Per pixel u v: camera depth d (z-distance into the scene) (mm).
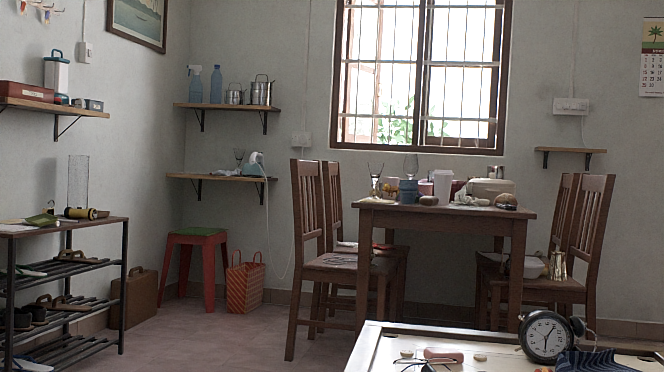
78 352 2644
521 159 3700
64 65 2675
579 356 1363
